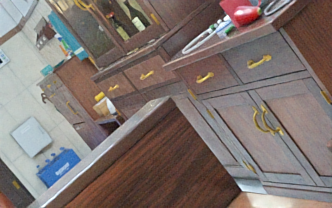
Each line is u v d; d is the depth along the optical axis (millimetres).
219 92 2034
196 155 1177
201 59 1967
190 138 1175
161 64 2338
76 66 4568
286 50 1537
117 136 1152
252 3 1771
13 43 5680
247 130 2085
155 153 1144
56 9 3183
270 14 1545
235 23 1710
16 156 5601
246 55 1716
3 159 5553
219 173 1193
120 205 1109
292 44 1498
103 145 1172
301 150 1869
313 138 1758
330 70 1526
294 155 1920
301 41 1499
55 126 5766
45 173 5373
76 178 1079
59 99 5023
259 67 1705
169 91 2486
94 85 4610
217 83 1997
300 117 1733
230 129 2190
